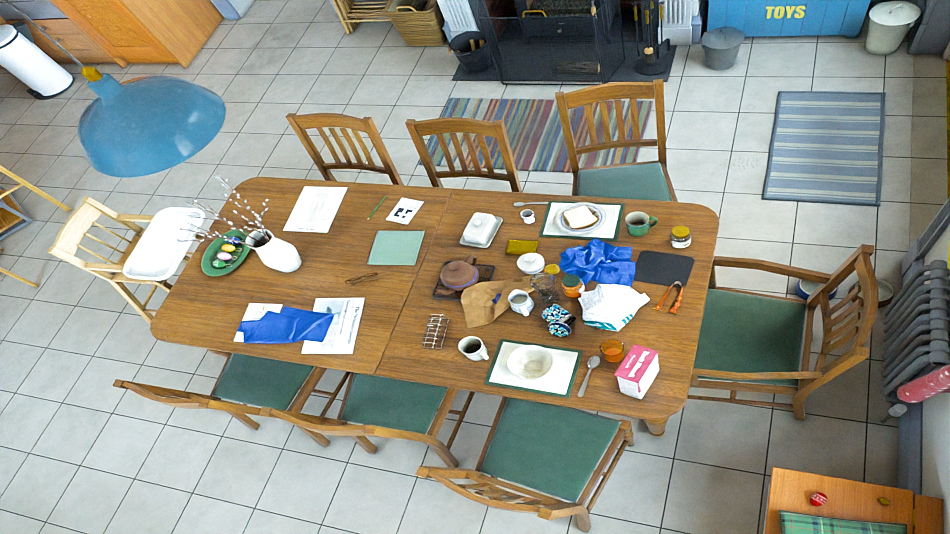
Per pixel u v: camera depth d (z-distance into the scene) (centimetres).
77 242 324.6
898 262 311.6
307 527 304.0
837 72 381.0
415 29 459.1
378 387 283.5
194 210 327.3
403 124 435.8
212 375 360.8
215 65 518.4
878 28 363.8
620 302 242.3
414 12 441.7
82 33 510.6
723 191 354.1
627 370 211.3
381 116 444.7
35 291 425.7
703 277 247.8
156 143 190.0
